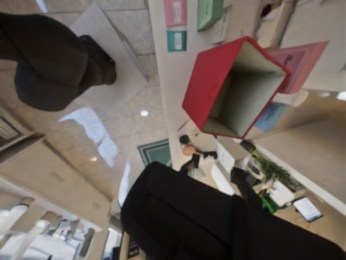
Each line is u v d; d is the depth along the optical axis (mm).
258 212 83
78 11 745
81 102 1061
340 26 806
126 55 529
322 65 924
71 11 737
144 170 125
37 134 1120
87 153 1407
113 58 523
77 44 239
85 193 1519
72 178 1362
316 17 910
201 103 357
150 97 1210
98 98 603
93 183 1757
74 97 319
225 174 2084
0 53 170
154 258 63
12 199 894
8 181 822
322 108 2295
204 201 93
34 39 192
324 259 62
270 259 64
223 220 81
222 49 287
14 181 853
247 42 239
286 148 1850
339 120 2358
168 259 67
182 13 367
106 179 1784
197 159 145
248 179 2417
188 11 373
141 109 1261
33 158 1004
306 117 2332
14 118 961
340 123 2264
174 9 356
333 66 869
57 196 1150
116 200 2223
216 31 413
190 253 69
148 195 104
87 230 1615
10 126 944
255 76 410
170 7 351
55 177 1165
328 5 841
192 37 417
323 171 1432
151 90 1170
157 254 64
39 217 1044
